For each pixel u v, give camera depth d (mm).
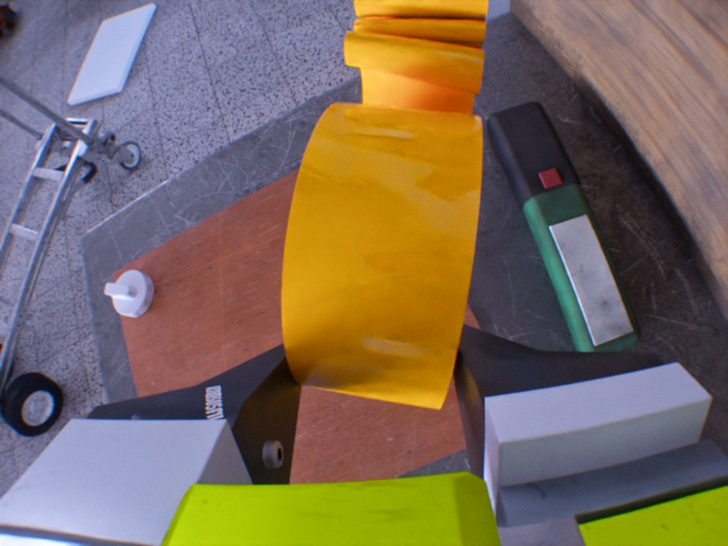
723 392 279
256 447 82
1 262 1417
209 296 408
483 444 72
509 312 341
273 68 1626
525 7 383
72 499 54
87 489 56
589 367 73
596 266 304
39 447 1438
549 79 387
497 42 411
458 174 91
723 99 207
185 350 399
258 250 408
